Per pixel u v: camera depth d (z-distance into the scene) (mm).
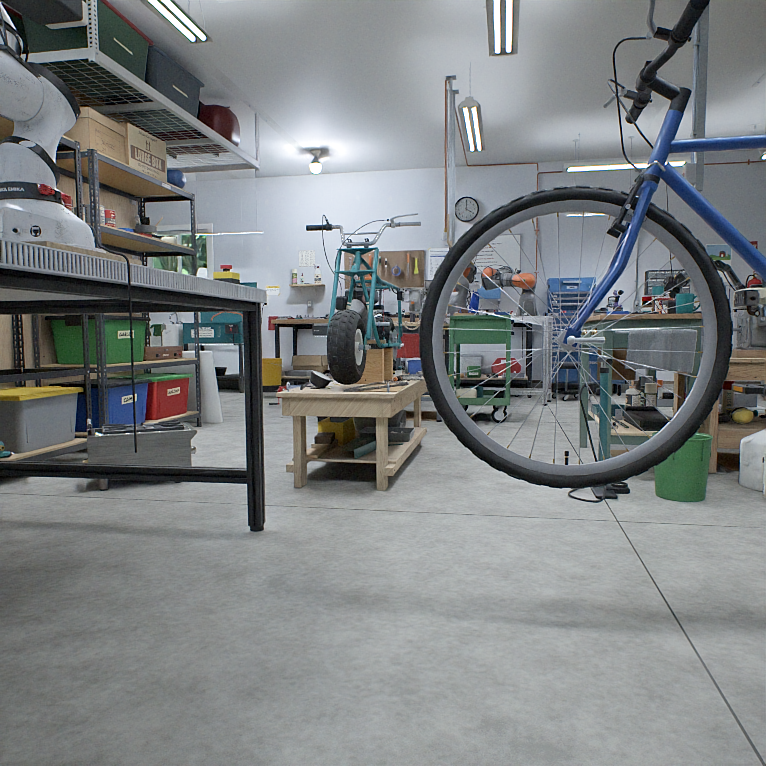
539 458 3618
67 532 2304
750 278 7210
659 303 3333
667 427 1439
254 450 2274
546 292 7504
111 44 3757
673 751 1076
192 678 1315
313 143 6744
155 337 8002
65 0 3236
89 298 2275
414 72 4936
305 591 1759
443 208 7779
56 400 3429
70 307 2361
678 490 2664
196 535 2260
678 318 2961
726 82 5172
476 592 1744
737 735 1117
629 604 1661
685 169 3335
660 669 1338
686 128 6329
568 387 7662
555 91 5341
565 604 1663
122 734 1131
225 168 5908
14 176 1306
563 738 1112
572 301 7259
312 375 3061
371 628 1534
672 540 2171
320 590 1765
